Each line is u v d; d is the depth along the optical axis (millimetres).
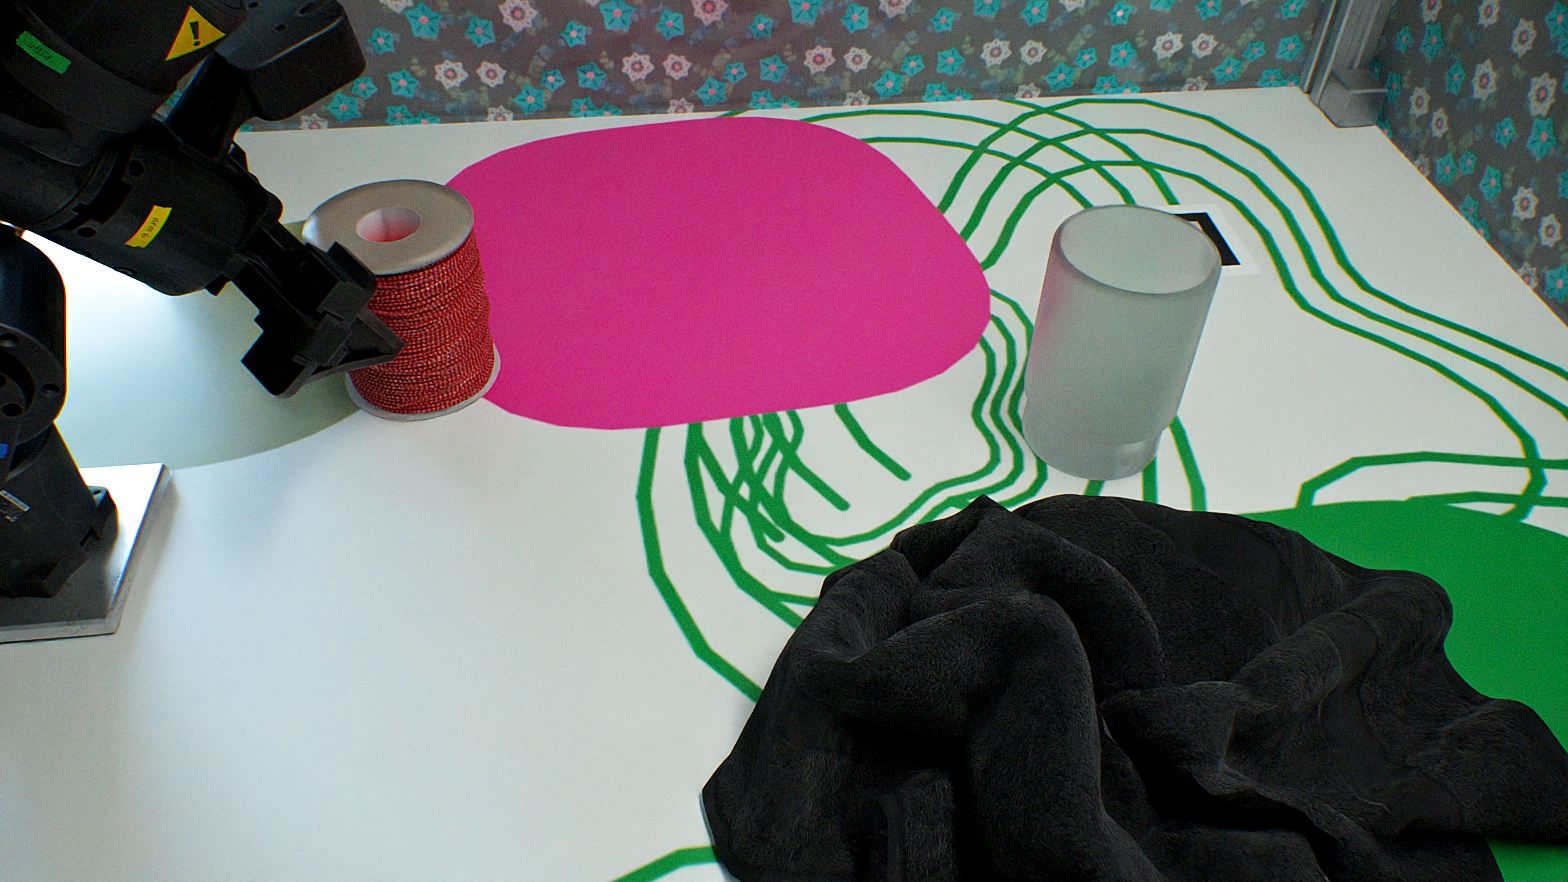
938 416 596
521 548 530
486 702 472
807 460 572
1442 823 416
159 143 436
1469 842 429
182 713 466
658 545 532
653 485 559
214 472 561
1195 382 618
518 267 682
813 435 585
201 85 448
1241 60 835
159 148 435
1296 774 448
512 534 536
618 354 628
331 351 454
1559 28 647
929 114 817
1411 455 580
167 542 529
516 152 774
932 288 673
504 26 760
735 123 805
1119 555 510
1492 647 498
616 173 757
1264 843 398
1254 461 576
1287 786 445
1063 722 380
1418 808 416
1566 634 503
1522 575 526
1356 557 533
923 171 764
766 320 650
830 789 431
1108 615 463
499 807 439
